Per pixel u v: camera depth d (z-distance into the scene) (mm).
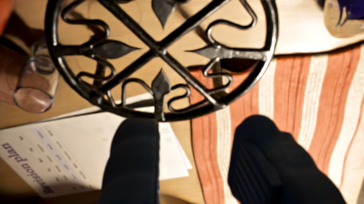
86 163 637
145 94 518
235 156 170
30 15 418
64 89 506
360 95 527
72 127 564
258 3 417
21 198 721
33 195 714
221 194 728
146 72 488
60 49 320
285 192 135
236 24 309
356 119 569
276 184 136
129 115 388
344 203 128
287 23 438
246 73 463
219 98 380
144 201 117
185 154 630
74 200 734
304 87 514
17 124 557
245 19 432
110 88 357
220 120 558
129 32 440
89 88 357
